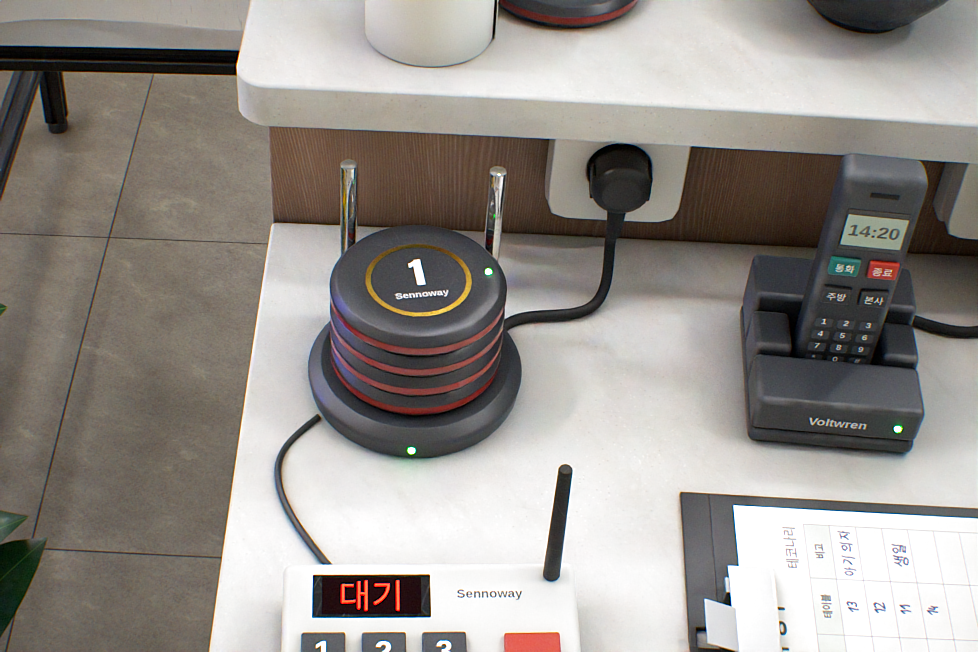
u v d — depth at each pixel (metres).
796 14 0.953
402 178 1.002
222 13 1.256
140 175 2.474
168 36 1.286
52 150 2.506
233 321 2.253
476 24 0.878
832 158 0.991
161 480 2.034
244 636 0.794
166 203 2.429
